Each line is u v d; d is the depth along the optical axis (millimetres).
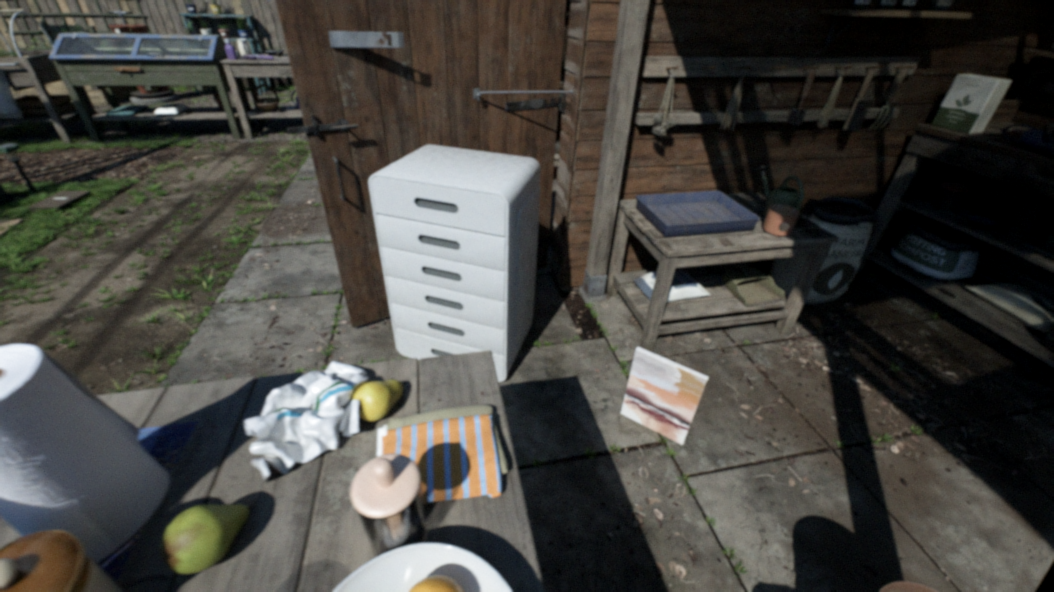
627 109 1834
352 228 1848
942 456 1597
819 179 2369
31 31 6136
